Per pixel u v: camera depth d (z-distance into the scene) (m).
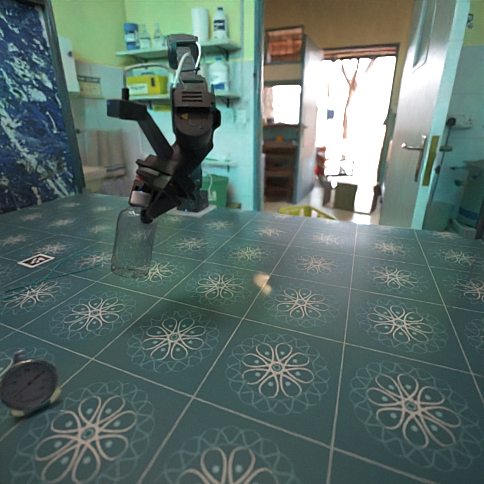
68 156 1.386
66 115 1.322
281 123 4.837
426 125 1.101
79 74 2.090
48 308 0.572
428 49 1.205
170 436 0.340
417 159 1.185
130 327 0.520
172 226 1.007
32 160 1.234
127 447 0.328
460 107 1.774
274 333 0.505
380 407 0.372
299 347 0.474
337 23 4.074
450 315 0.546
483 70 1.676
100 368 0.434
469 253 0.798
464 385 0.402
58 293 0.622
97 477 0.300
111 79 2.351
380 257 0.778
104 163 2.302
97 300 0.598
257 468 0.308
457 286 0.641
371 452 0.322
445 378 0.413
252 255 0.793
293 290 0.631
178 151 0.482
